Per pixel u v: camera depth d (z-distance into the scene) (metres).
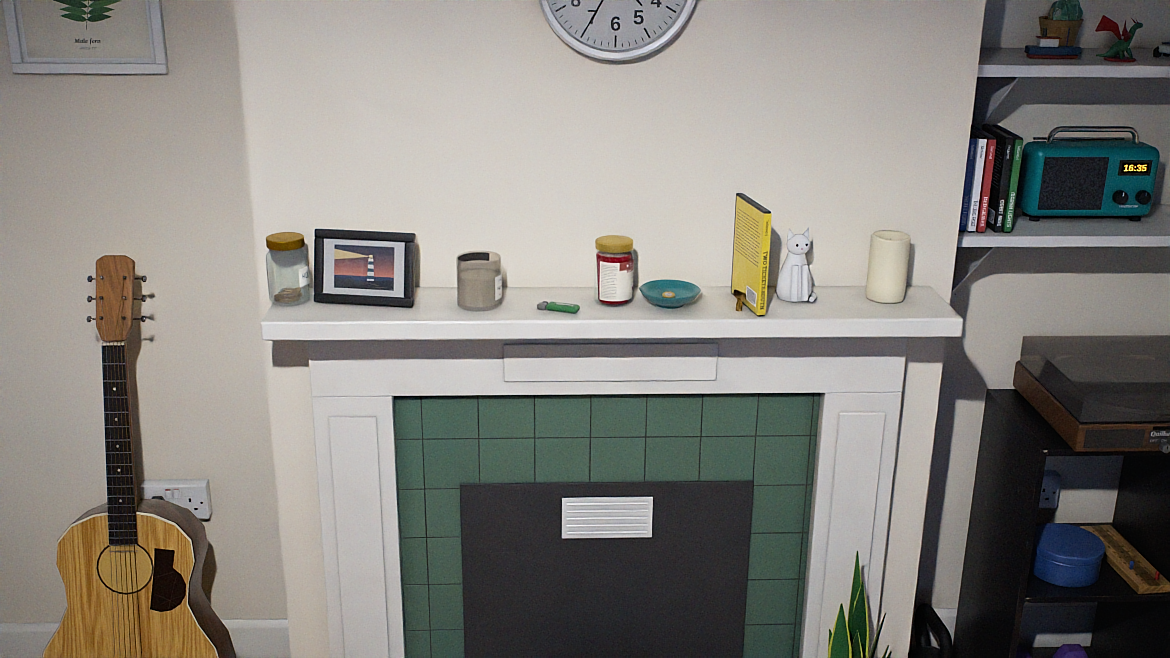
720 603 2.515
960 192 2.263
